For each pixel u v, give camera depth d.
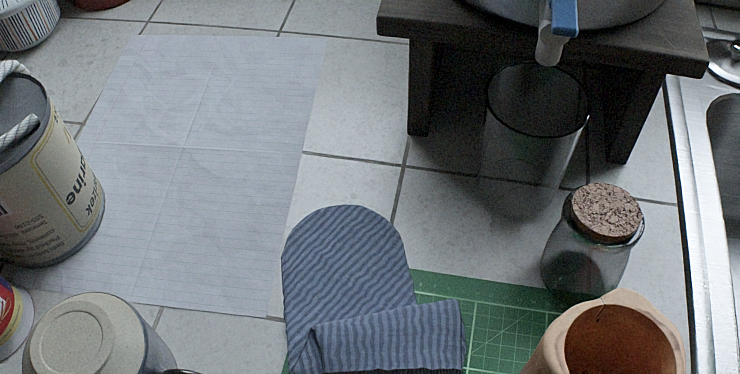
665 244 0.445
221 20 0.624
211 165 0.508
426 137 0.517
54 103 0.565
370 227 0.461
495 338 0.406
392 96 0.547
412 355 0.385
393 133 0.521
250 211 0.479
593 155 0.498
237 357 0.409
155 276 0.448
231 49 0.594
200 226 0.473
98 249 0.464
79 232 0.454
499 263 0.443
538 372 0.313
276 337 0.417
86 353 0.330
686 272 0.428
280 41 0.597
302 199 0.485
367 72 0.566
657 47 0.385
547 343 0.303
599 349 0.359
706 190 0.469
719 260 0.431
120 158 0.518
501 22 0.404
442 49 0.557
